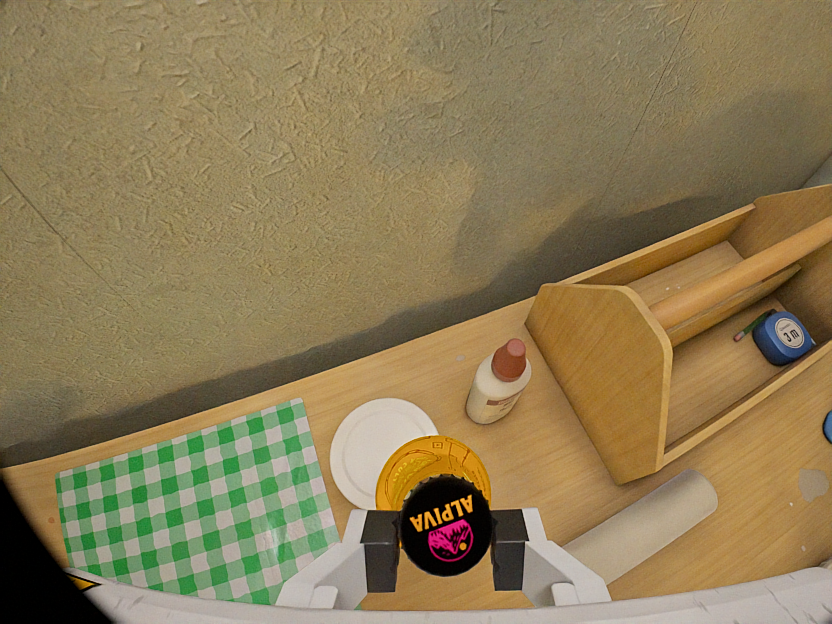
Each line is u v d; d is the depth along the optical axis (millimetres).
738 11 411
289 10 254
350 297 536
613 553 417
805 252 448
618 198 618
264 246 405
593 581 106
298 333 553
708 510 452
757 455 531
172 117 274
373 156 373
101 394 480
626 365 410
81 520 412
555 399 554
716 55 452
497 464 504
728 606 87
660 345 357
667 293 648
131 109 257
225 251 389
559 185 529
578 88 410
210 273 402
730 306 558
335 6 264
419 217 466
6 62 200
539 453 515
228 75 269
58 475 433
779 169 797
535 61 363
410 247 504
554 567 112
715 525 481
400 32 296
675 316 385
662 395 374
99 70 231
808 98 619
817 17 469
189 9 230
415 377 553
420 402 536
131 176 292
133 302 388
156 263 364
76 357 411
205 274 401
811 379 597
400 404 460
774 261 430
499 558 123
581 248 702
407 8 284
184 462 466
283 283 460
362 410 453
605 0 342
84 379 444
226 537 430
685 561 457
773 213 626
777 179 835
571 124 447
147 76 247
